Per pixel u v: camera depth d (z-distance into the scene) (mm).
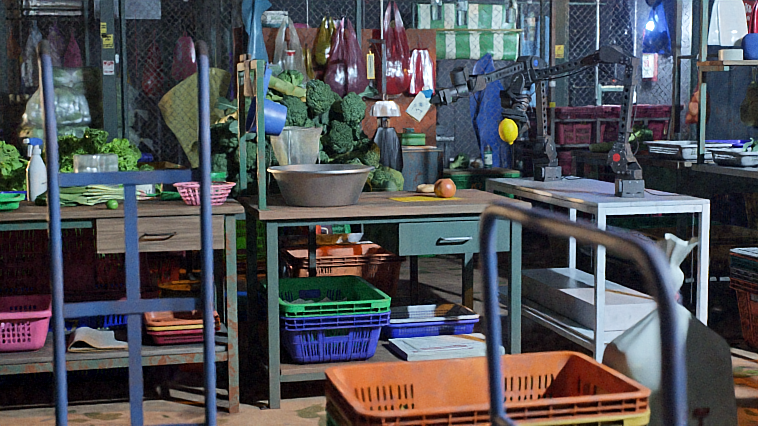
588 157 6217
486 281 1817
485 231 1798
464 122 11819
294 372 4092
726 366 2939
